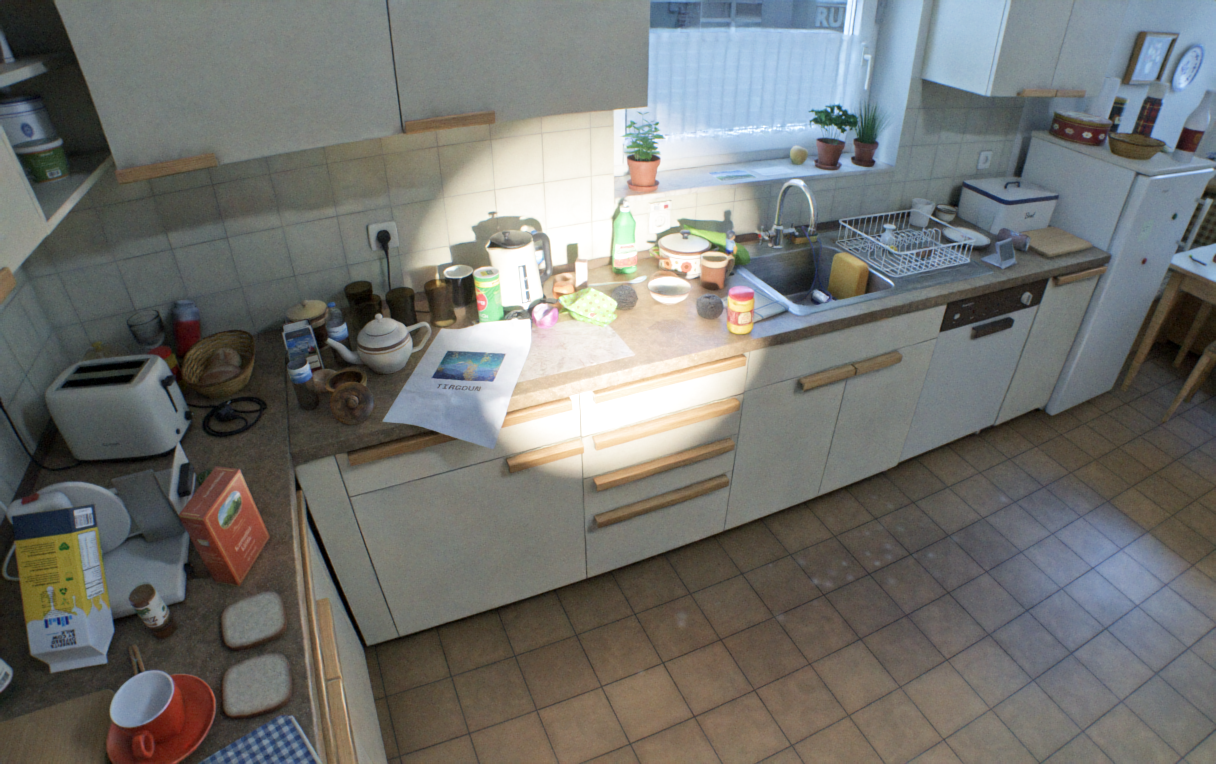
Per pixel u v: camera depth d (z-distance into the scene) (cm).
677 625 205.8
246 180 159.2
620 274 211.2
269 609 104.1
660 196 212.5
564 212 202.8
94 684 91.2
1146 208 229.6
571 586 218.5
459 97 141.0
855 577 220.3
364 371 165.5
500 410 155.0
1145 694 176.3
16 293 140.0
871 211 254.8
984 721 173.5
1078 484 255.3
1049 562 221.7
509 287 181.1
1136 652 188.5
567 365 167.6
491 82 142.0
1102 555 223.0
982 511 244.4
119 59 109.0
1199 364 269.5
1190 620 197.2
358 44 126.2
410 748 169.8
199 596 106.6
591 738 174.2
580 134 191.0
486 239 197.1
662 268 210.9
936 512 244.8
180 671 94.3
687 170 232.1
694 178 224.4
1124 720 170.1
